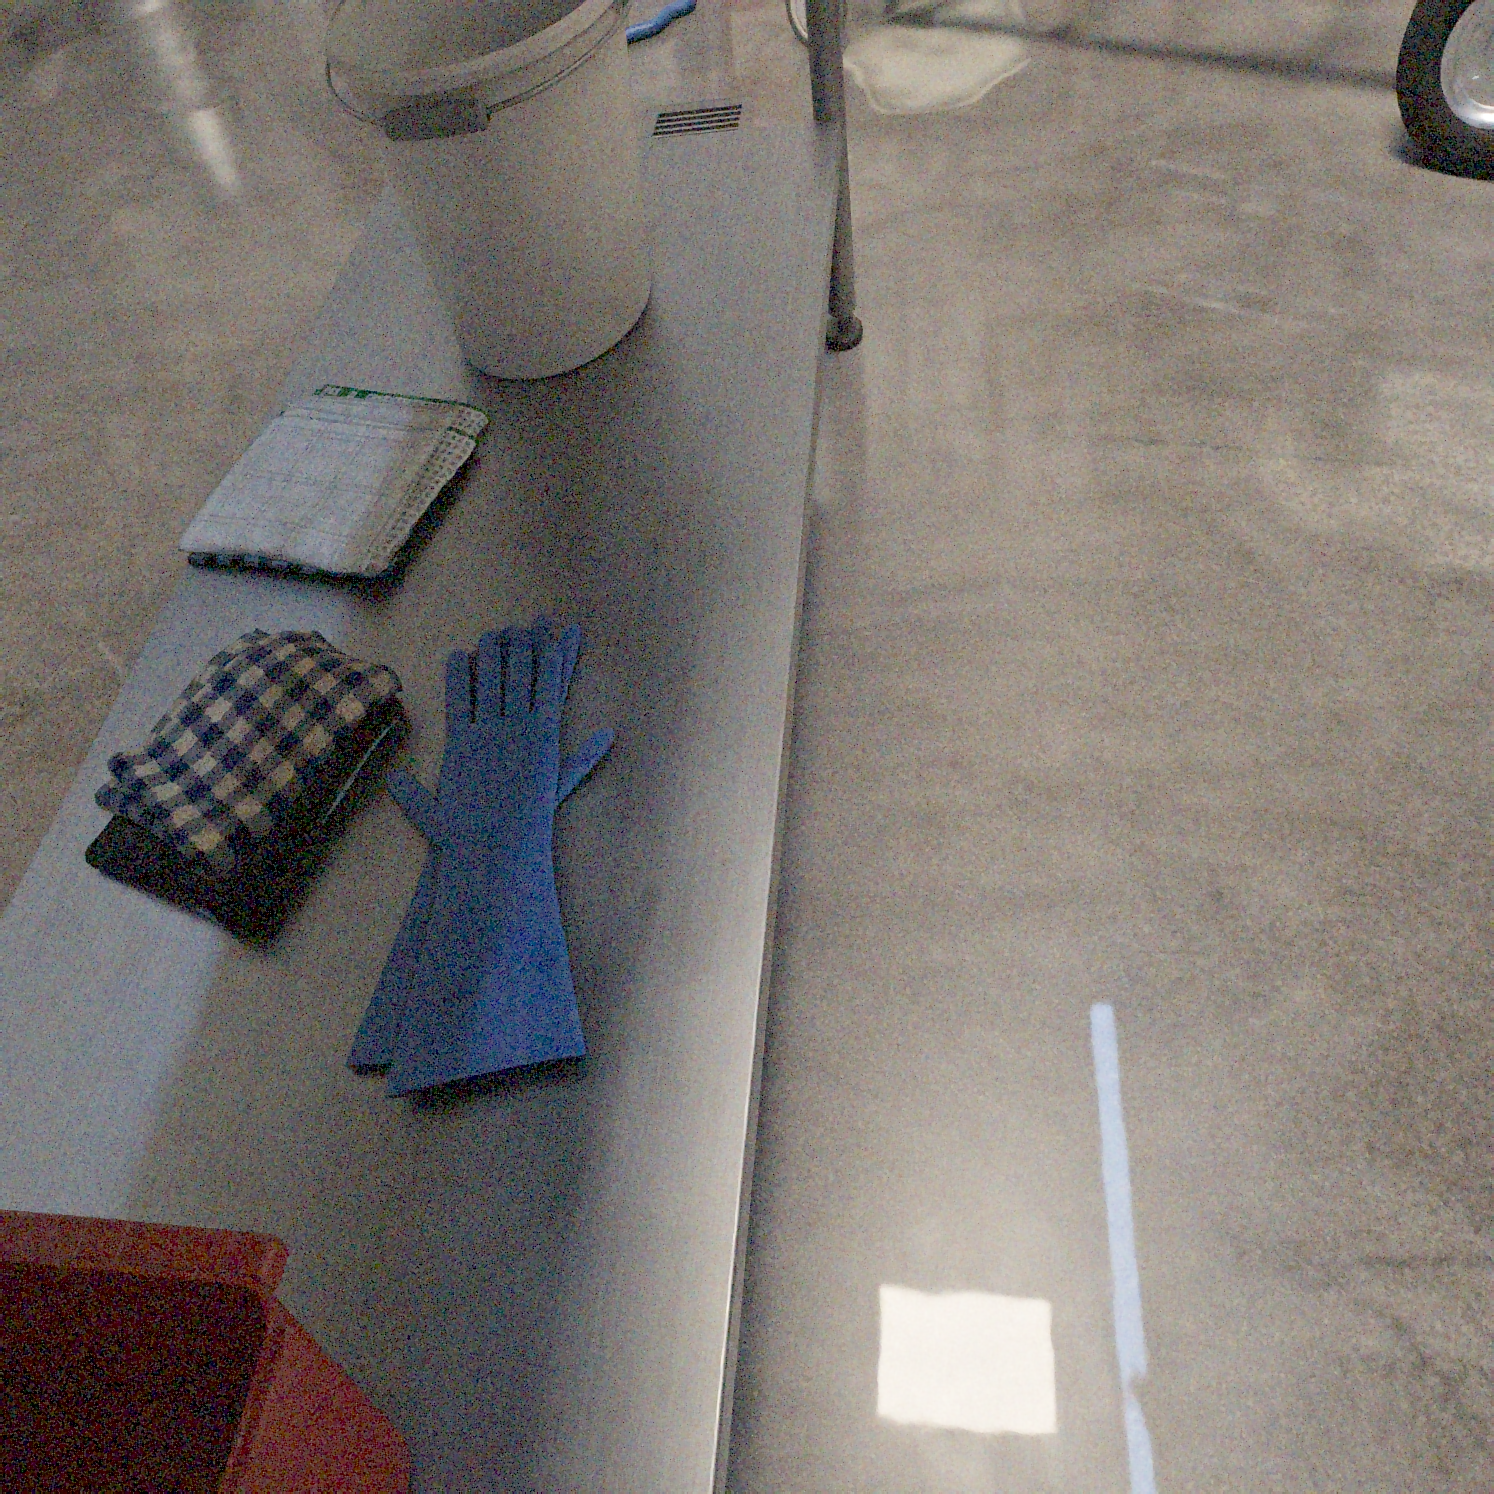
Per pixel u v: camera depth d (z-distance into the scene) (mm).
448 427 926
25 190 2030
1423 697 946
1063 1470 675
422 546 869
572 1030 598
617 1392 506
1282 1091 781
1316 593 1029
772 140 1155
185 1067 638
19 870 1088
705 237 1065
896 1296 746
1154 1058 809
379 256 1147
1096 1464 674
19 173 2079
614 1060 599
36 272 1831
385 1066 617
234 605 865
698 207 1100
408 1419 513
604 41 807
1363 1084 775
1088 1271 736
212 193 1898
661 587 800
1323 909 853
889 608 1102
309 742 718
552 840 689
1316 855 879
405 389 999
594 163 869
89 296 1754
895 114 1675
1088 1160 776
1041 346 1300
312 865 707
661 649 766
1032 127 1591
